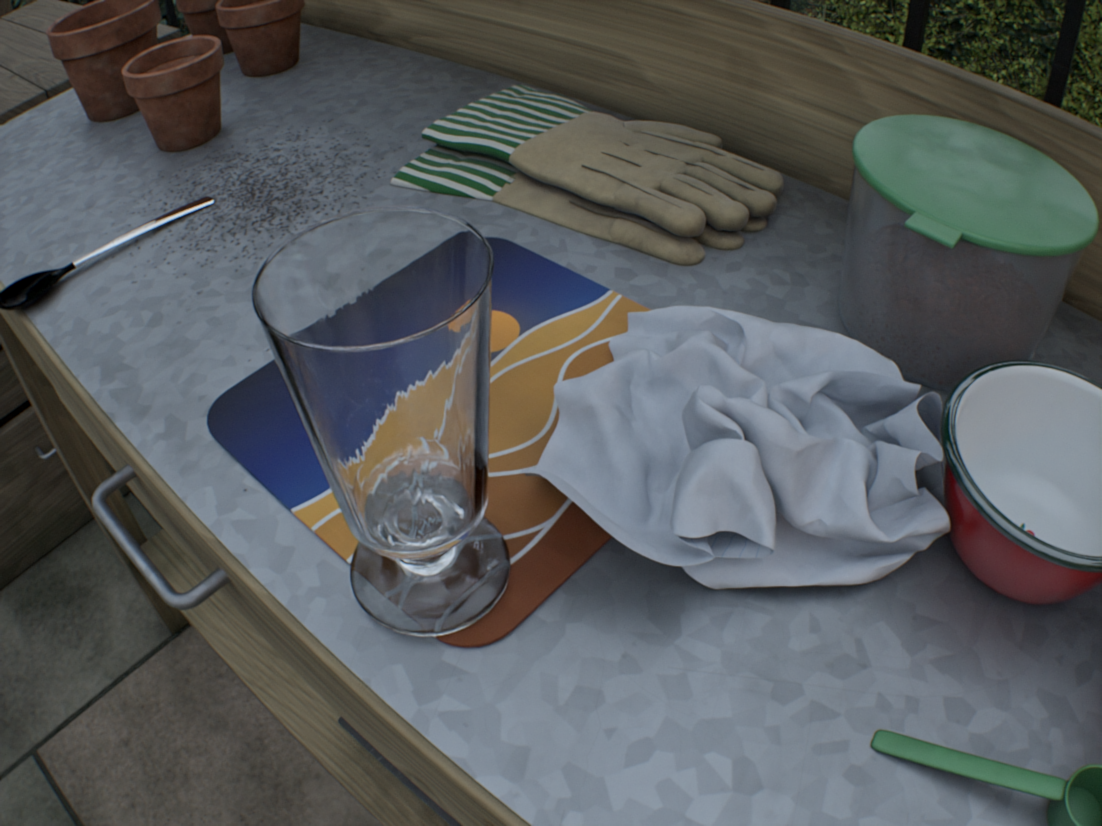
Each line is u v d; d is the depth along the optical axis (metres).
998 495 0.378
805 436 0.338
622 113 0.679
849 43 0.509
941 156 0.413
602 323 0.469
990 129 0.445
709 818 0.277
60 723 1.147
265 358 0.456
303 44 0.830
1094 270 0.473
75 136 0.704
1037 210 0.378
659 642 0.331
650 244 0.519
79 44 0.642
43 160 0.672
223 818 1.062
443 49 0.773
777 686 0.315
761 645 0.328
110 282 0.517
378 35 0.824
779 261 0.518
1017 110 0.454
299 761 1.138
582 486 0.383
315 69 0.770
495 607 0.340
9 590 1.325
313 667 0.423
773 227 0.547
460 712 0.309
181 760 1.123
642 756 0.295
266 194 0.589
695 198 0.530
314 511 0.375
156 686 1.212
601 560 0.360
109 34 0.648
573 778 0.290
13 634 1.259
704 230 0.531
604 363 0.445
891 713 0.303
